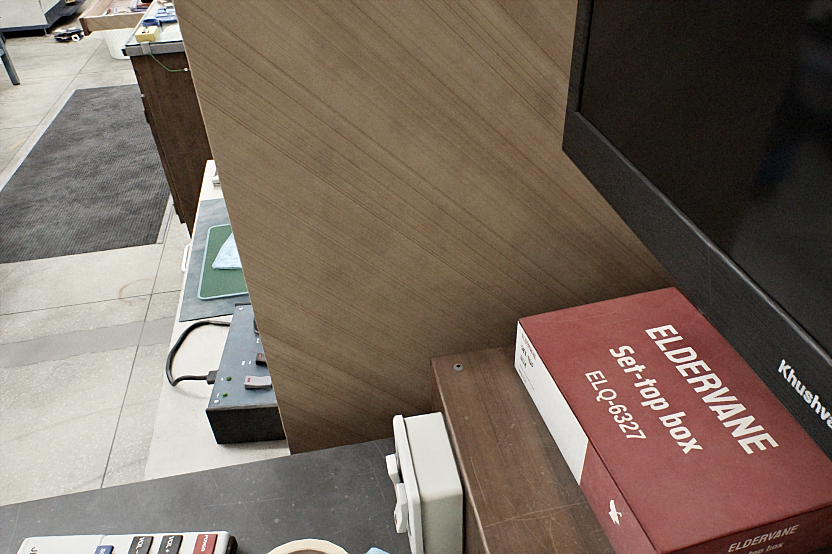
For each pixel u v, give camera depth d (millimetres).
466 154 483
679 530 320
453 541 443
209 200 1166
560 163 504
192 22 392
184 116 2205
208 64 409
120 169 3088
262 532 491
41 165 3156
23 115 3724
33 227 2667
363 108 446
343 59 423
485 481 406
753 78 212
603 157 329
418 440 443
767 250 217
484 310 583
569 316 458
